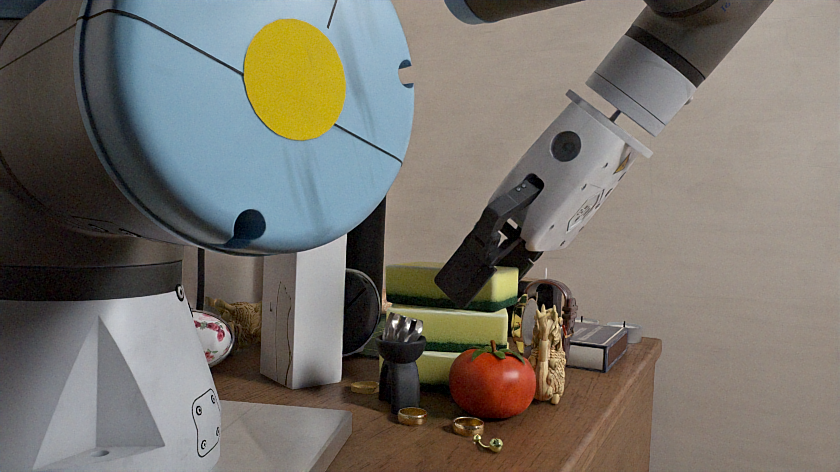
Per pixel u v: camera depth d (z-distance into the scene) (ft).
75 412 0.804
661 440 2.535
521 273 1.748
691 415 2.484
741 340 2.402
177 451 0.865
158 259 0.898
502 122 2.811
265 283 1.667
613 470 1.703
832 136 2.262
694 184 2.466
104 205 0.574
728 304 2.420
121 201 0.531
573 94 1.466
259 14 0.502
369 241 2.252
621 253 2.592
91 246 0.824
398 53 0.604
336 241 1.605
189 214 0.482
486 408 1.342
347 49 0.563
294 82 0.527
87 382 0.818
